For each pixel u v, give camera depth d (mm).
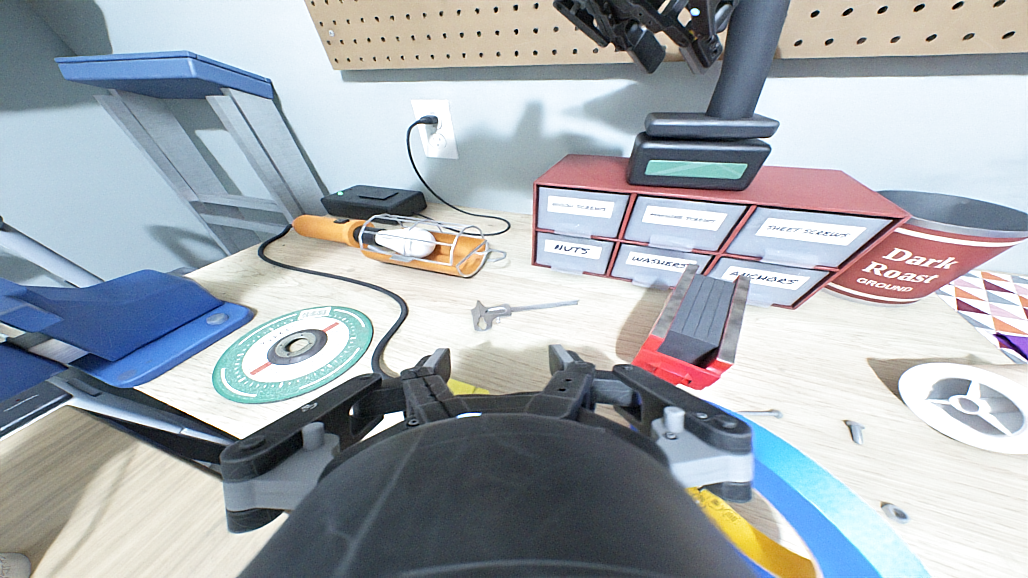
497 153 530
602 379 126
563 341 323
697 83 370
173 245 933
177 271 792
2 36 606
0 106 625
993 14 256
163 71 485
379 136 585
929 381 242
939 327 329
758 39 225
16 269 699
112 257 827
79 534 284
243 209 978
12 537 283
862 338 318
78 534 284
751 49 230
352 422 117
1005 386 202
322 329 341
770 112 368
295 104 592
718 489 79
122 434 363
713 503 182
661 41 336
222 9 495
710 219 306
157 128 676
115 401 755
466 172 582
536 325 343
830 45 298
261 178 613
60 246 745
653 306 367
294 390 276
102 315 277
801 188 306
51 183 707
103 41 631
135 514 296
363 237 434
